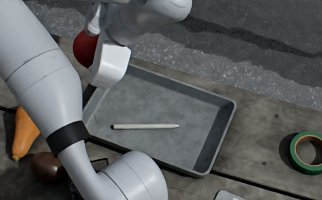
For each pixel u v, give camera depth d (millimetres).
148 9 830
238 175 1118
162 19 844
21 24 727
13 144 1057
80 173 714
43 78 718
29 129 1063
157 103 1190
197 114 1188
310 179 1136
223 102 1189
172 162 1071
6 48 716
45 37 745
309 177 1138
